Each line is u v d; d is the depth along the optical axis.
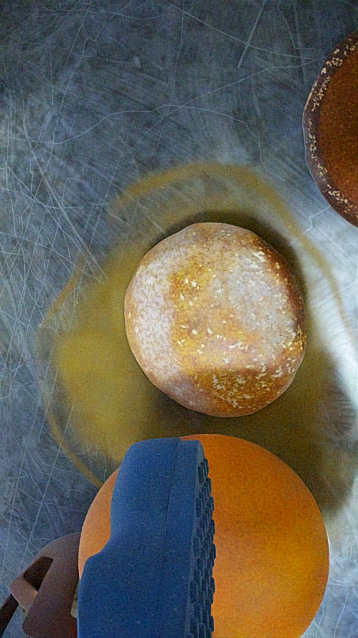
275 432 0.182
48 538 0.237
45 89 0.182
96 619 0.055
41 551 0.218
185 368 0.166
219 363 0.162
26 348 0.212
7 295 0.209
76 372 0.205
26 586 0.200
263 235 0.167
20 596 0.203
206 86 0.162
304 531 0.136
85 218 0.189
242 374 0.162
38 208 0.195
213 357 0.162
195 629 0.056
